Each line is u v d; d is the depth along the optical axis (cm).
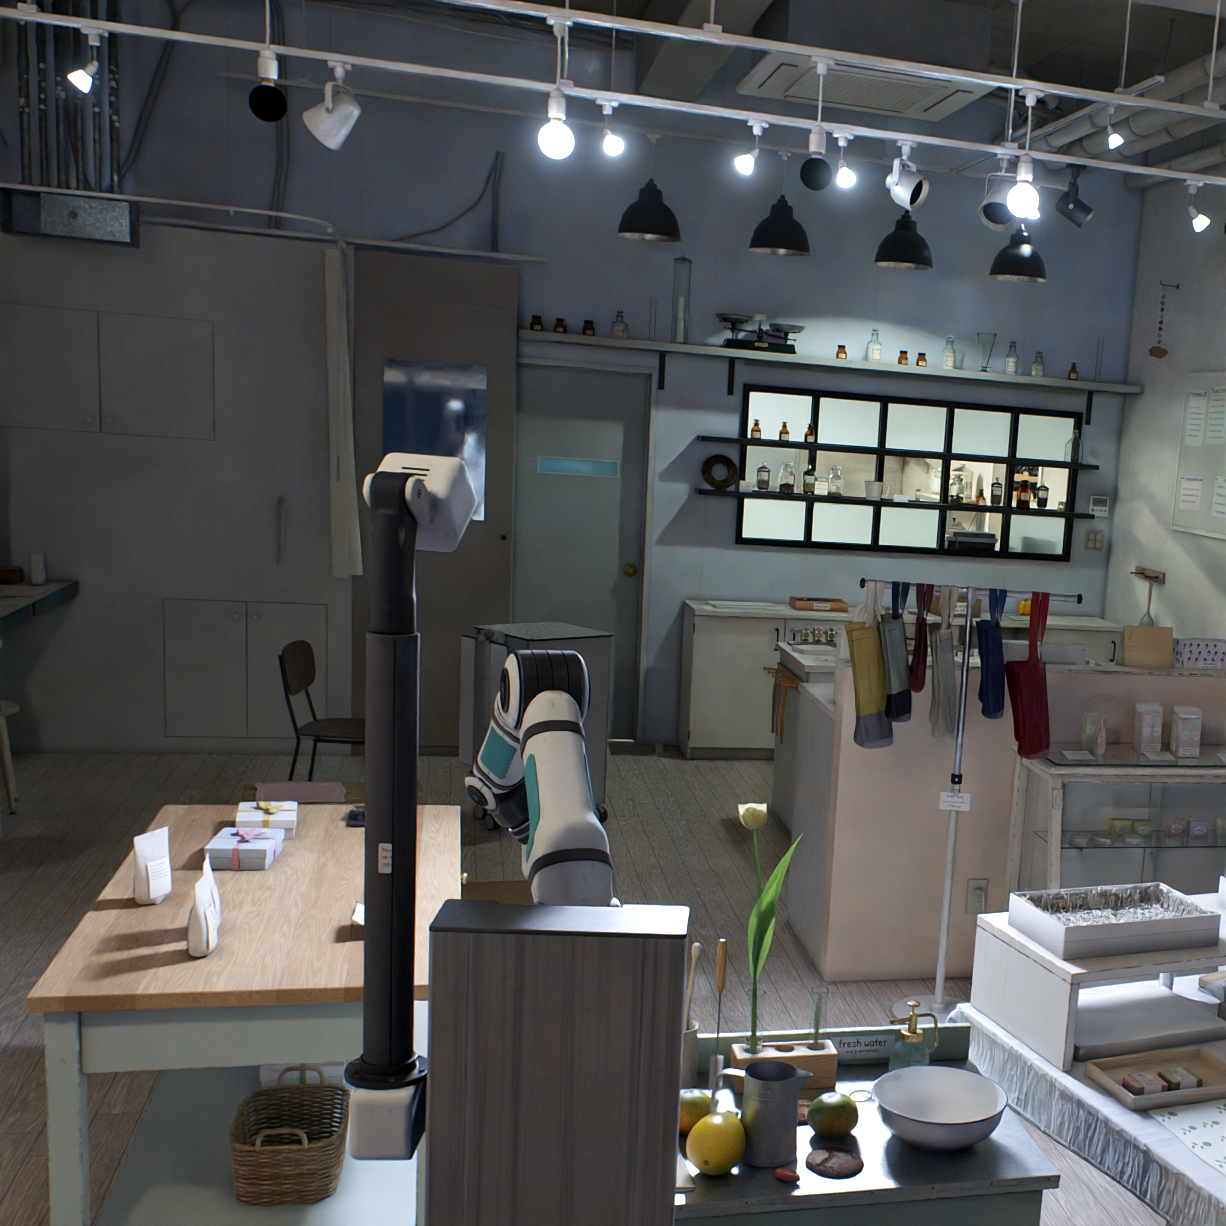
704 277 842.8
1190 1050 299.1
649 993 163.5
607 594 869.4
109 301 730.8
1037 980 297.2
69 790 695.9
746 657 850.7
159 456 750.0
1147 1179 263.1
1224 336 808.2
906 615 883.5
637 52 810.3
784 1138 231.9
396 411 777.2
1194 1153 261.0
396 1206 320.3
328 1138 317.7
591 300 827.8
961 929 542.6
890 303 875.7
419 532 163.5
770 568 885.3
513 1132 164.5
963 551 915.7
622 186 821.2
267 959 296.3
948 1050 275.9
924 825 530.7
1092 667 543.9
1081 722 540.6
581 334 829.7
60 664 755.1
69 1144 279.8
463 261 805.3
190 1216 310.4
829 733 531.5
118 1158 375.3
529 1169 165.5
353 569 764.0
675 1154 167.7
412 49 778.9
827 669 691.6
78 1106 279.0
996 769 534.5
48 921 530.7
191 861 352.3
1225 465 801.3
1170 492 866.1
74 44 640.8
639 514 865.9
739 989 518.0
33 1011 270.7
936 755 526.9
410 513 158.6
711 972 531.8
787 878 647.9
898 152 860.4
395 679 159.6
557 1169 165.9
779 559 885.8
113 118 649.4
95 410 737.9
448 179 795.5
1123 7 709.3
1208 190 828.4
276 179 772.3
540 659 194.4
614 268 828.1
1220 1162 258.0
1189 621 840.9
